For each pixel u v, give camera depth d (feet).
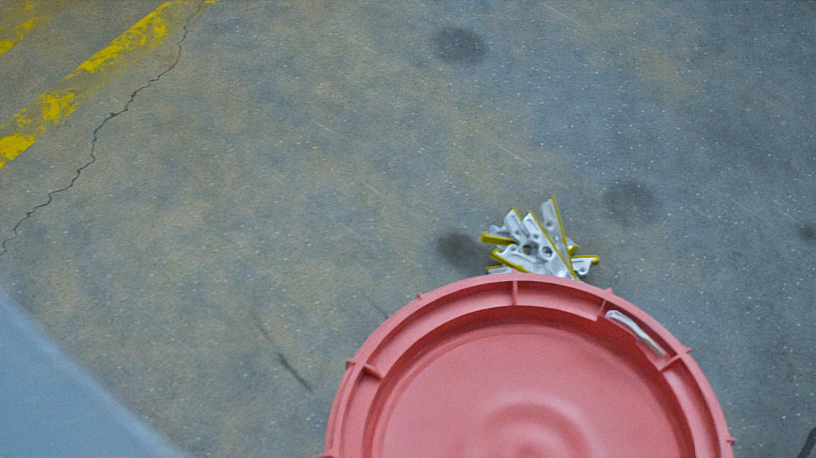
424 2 4.610
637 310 2.628
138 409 3.363
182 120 4.136
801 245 3.871
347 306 3.640
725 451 2.393
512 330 2.701
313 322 3.595
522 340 2.691
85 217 3.828
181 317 3.585
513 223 3.652
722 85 4.375
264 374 3.465
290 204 3.900
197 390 3.417
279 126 4.133
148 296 3.631
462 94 4.274
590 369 2.644
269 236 3.808
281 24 4.492
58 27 4.451
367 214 3.885
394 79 4.311
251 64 4.338
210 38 4.427
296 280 3.697
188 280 3.678
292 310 3.621
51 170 3.959
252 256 3.752
